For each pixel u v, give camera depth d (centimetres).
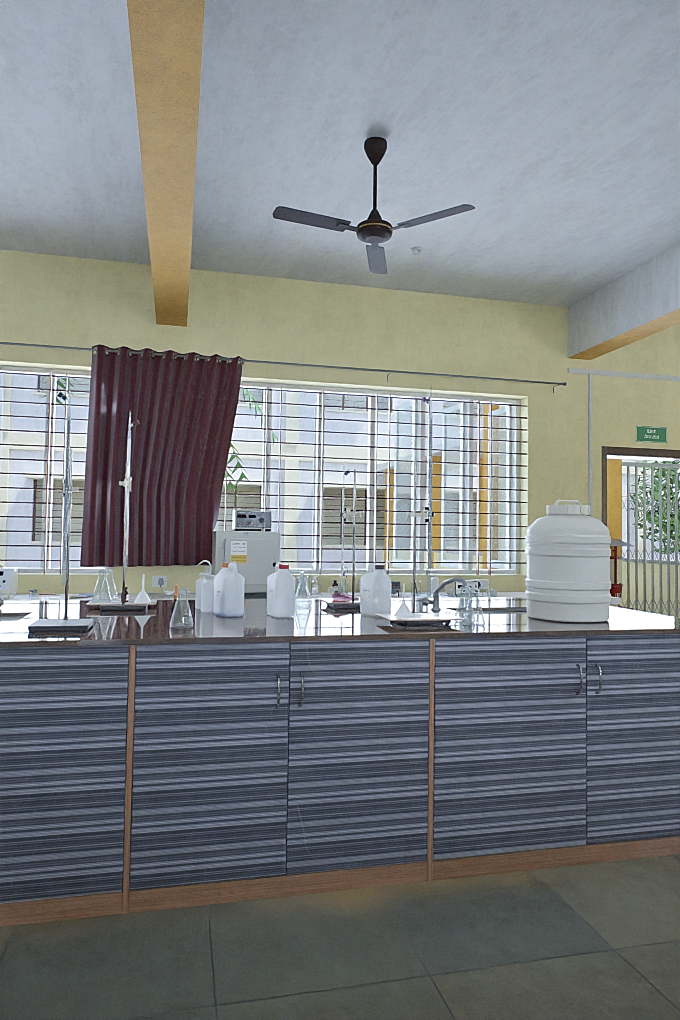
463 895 242.5
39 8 299.1
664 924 226.1
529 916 229.7
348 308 622.5
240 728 238.4
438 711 255.3
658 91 348.2
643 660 276.1
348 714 247.4
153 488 565.0
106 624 263.0
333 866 244.0
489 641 261.1
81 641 224.7
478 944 213.4
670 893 246.0
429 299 641.0
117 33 313.4
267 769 240.0
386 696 250.9
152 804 230.7
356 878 246.1
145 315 580.9
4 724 221.2
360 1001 186.5
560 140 392.4
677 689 279.3
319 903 235.8
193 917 226.1
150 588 573.4
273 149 405.9
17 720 222.1
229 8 297.5
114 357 568.7
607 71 333.9
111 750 228.4
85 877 225.1
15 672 222.5
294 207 477.5
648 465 900.4
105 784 227.6
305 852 241.9
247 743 238.7
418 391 646.0
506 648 262.6
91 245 545.9
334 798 245.1
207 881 233.9
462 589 593.2
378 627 266.1
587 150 402.1
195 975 196.4
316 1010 182.7
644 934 220.2
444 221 495.3
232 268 588.9
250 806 238.2
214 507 574.9
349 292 623.3
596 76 337.7
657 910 234.6
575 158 410.7
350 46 319.5
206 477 579.1
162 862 230.8
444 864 253.9
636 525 894.1
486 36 311.8
